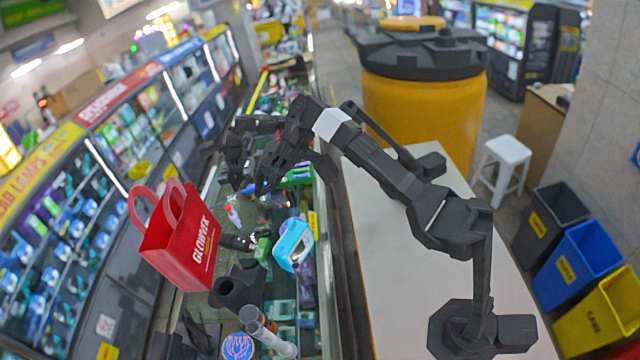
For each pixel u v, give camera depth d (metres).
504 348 0.472
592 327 0.699
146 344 1.344
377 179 0.391
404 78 1.439
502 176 1.610
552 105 1.360
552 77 2.578
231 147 0.697
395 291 0.679
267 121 0.658
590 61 0.812
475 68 1.314
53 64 5.246
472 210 0.339
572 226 1.011
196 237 0.655
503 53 2.808
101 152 1.333
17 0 3.120
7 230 0.596
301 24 7.247
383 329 0.603
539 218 1.159
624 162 0.730
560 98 1.299
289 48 2.559
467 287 0.637
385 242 0.812
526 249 1.310
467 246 0.313
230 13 4.083
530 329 0.454
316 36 7.962
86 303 0.981
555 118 1.360
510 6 2.338
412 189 0.376
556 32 2.222
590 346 0.685
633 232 0.685
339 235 1.489
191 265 0.598
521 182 1.697
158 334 0.437
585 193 1.022
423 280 0.686
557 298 0.995
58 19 4.890
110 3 5.876
